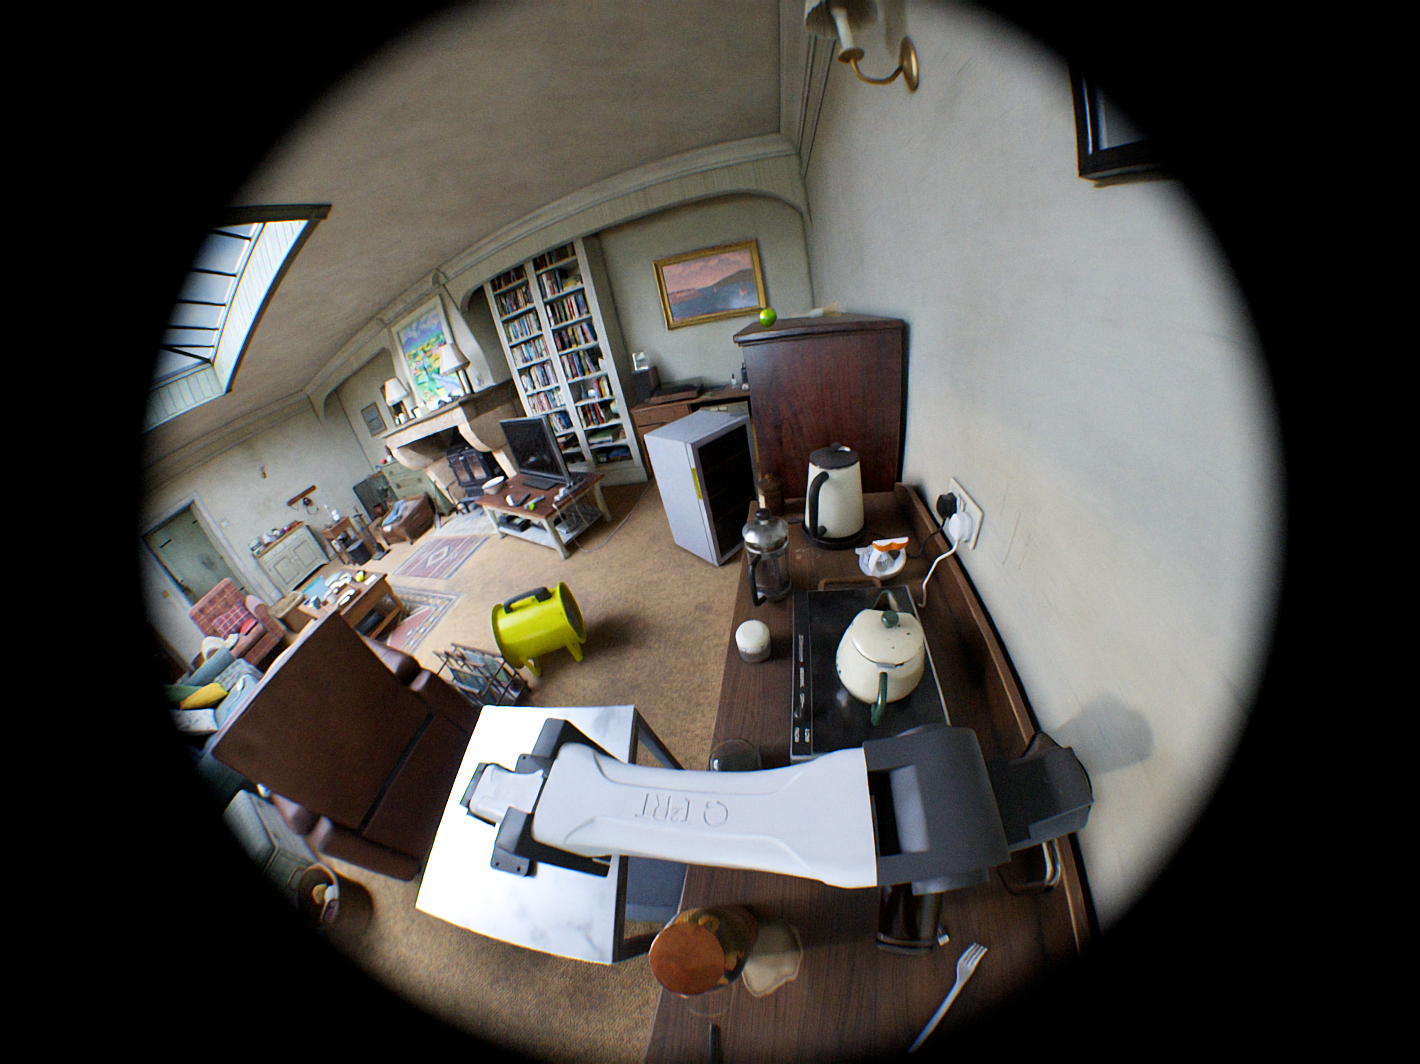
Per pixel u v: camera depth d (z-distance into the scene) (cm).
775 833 11.5
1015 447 40.9
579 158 144.2
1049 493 33.9
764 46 72.6
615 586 222.1
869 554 78.8
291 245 79.3
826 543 82.3
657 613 195.0
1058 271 23.9
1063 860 16.9
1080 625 27.4
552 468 264.9
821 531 79.7
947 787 10.5
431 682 108.5
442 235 172.1
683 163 175.5
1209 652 10.6
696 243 252.1
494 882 28.8
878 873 8.7
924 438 78.7
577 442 359.2
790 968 20.2
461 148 93.7
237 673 116.9
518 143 109.0
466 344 276.2
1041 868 19.1
